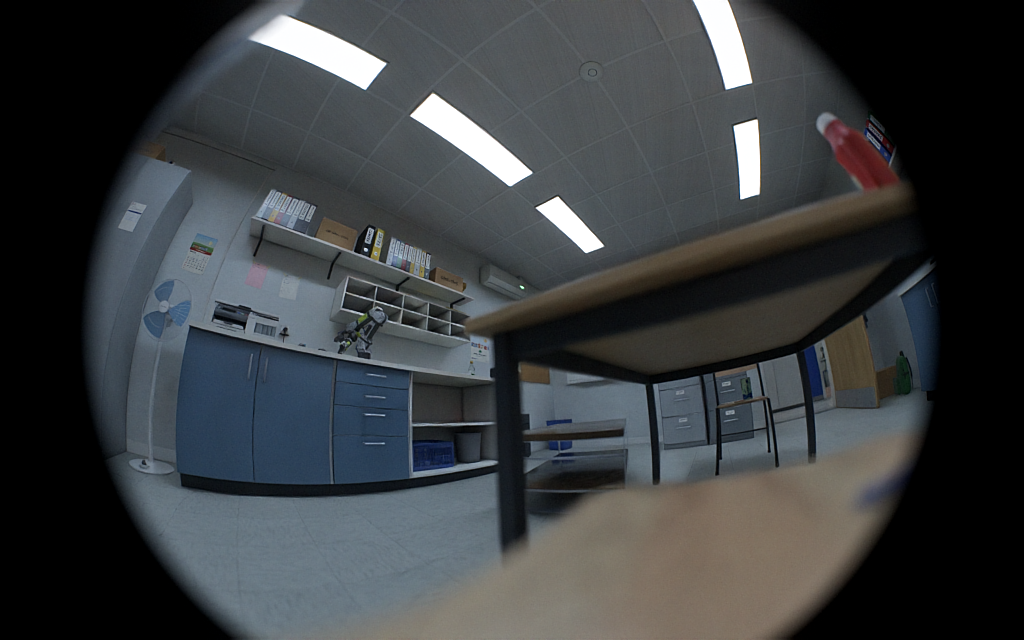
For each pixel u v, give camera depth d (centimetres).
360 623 28.7
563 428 158.3
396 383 170.9
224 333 91.7
